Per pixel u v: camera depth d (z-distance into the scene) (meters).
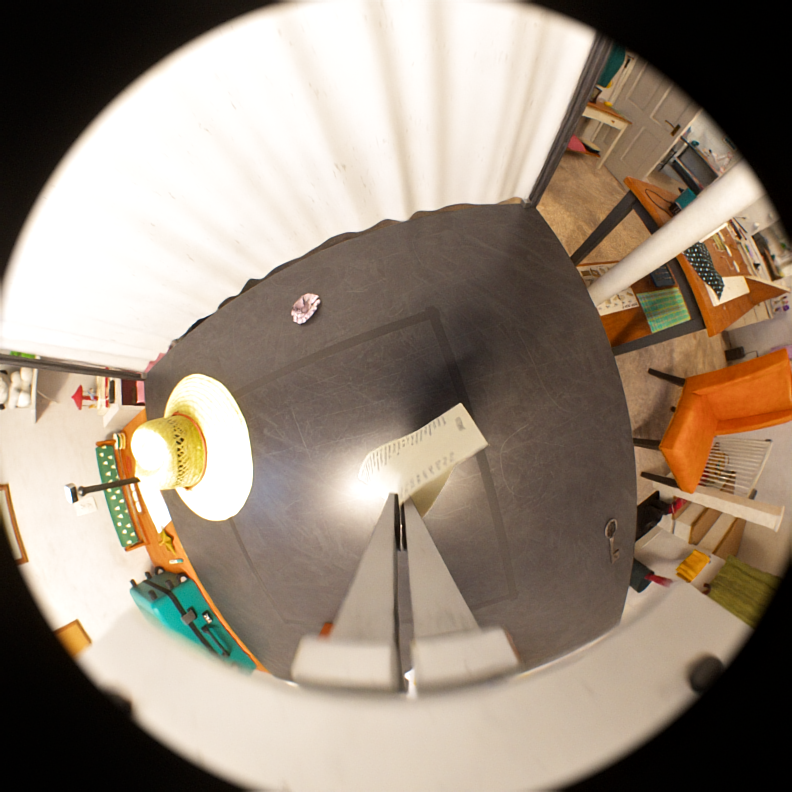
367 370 0.376
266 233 0.303
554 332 0.349
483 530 0.349
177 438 0.299
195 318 0.415
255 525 0.389
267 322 0.400
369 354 0.377
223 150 0.120
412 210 0.370
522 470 0.347
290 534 0.381
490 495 0.350
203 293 0.358
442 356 0.366
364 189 0.292
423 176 0.287
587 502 0.330
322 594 0.371
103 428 0.486
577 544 0.327
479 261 0.366
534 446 0.347
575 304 0.346
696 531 0.562
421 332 0.371
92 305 0.154
